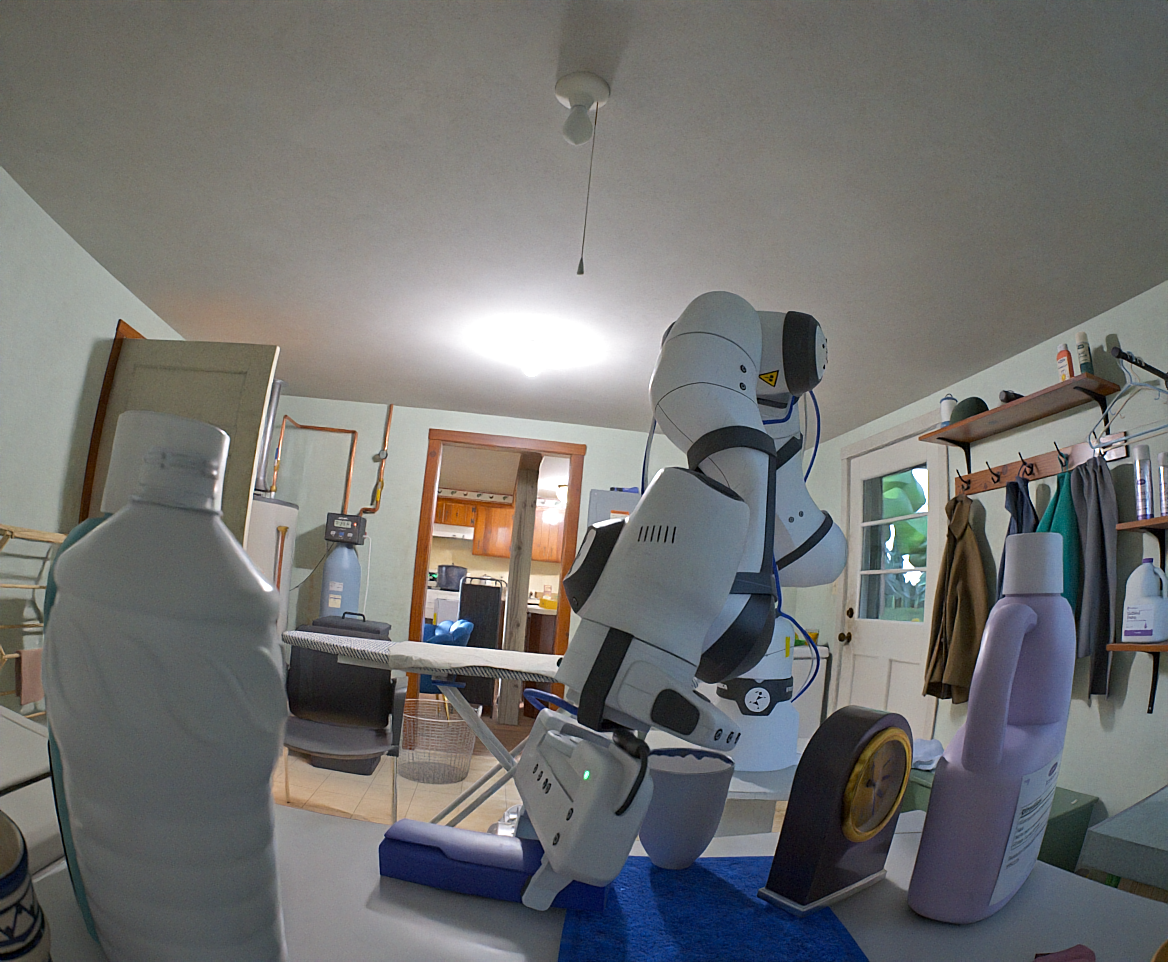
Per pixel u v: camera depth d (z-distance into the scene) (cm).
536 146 134.4
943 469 254.9
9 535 113.3
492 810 263.9
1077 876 28.1
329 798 242.9
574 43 100.1
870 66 93.1
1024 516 188.4
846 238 157.3
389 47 100.3
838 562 86.2
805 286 189.2
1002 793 28.4
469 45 101.0
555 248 183.3
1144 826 31.2
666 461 399.0
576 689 38.3
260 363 220.6
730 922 32.5
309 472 367.5
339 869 35.6
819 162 127.2
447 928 30.4
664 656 38.3
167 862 11.8
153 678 12.5
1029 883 30.0
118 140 115.3
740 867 41.6
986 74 84.2
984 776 29.8
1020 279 155.4
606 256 185.8
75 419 186.1
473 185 151.7
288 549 325.7
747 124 118.7
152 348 214.8
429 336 262.8
